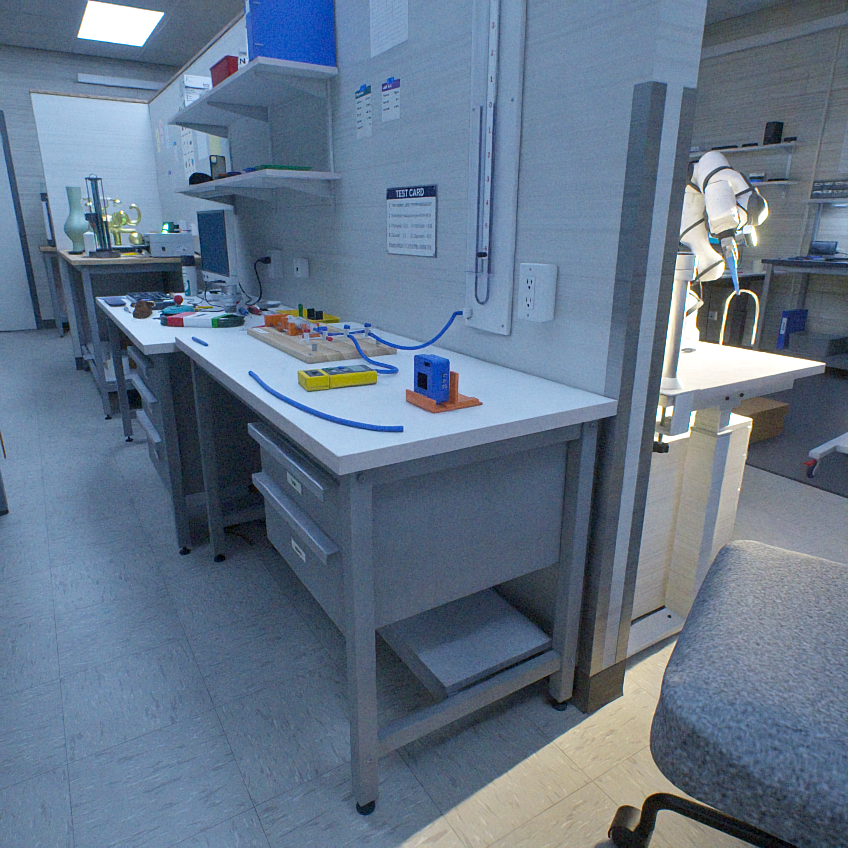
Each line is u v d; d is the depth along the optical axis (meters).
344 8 1.887
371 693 1.112
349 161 2.017
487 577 1.252
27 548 2.164
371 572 1.039
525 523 1.269
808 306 4.868
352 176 2.016
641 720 1.424
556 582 1.462
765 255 5.089
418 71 1.611
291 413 1.119
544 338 1.366
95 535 2.256
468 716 1.434
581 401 1.204
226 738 1.369
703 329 5.671
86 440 3.242
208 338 1.847
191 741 1.361
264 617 1.791
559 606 1.378
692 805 1.041
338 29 1.940
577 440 1.248
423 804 1.215
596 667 1.417
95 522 2.354
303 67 1.902
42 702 1.469
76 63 6.179
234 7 4.818
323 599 1.174
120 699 1.480
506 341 1.479
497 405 1.175
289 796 1.231
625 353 1.186
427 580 1.167
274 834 1.154
